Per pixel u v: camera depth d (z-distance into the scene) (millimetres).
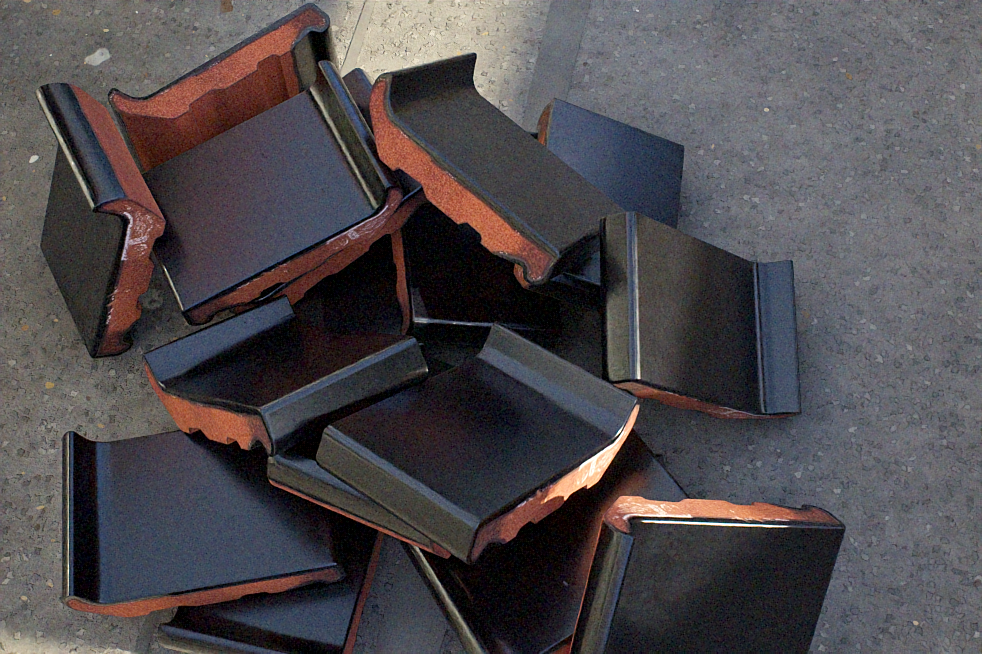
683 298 813
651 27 1048
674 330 800
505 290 881
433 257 876
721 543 700
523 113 1008
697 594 705
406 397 743
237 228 833
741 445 865
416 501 670
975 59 1024
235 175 847
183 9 1069
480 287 875
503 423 741
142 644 807
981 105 1002
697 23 1049
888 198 961
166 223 841
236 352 838
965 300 917
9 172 990
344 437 693
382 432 705
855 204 959
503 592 745
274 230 829
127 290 857
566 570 747
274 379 750
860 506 842
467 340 870
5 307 931
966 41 1034
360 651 803
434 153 795
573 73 1026
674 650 711
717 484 852
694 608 707
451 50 1041
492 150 832
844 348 900
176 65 1039
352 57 1039
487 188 790
